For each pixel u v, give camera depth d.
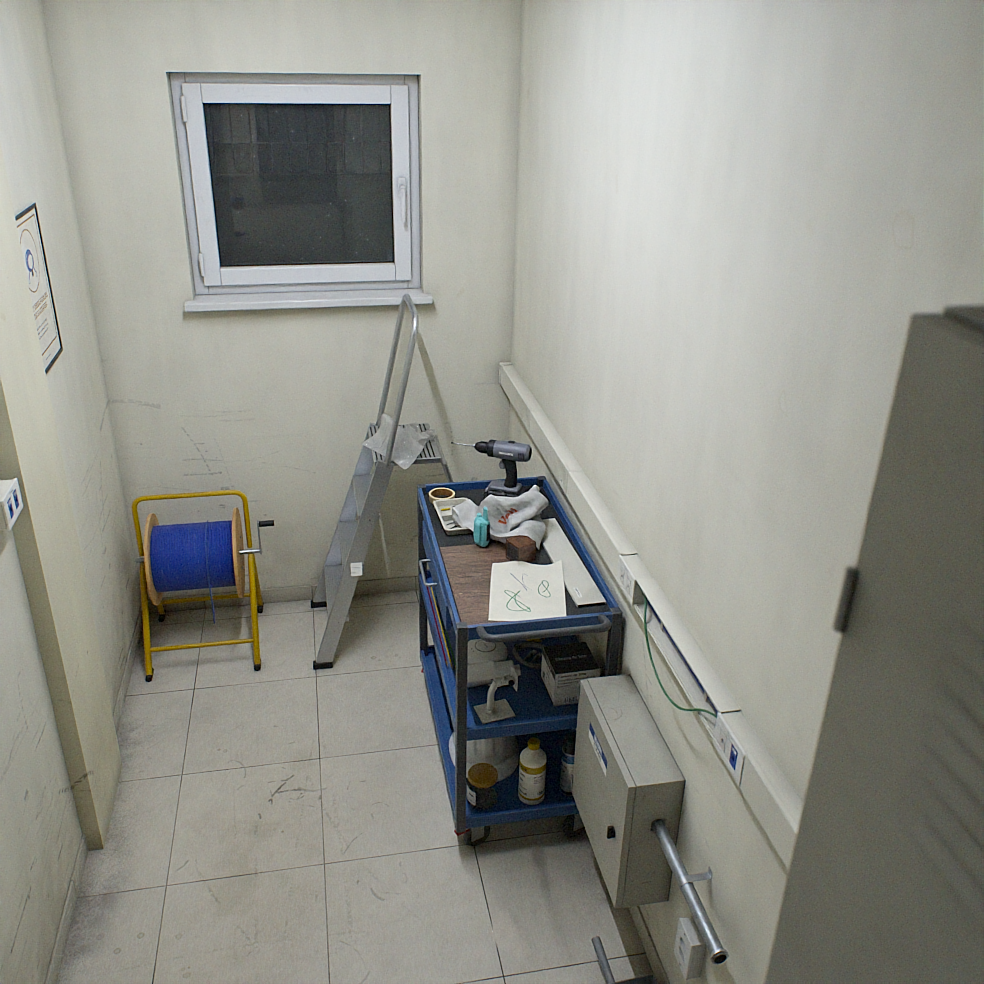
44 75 2.908
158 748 3.194
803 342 1.521
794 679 1.624
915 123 1.211
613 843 2.286
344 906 2.633
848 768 0.654
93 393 3.277
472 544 2.870
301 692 3.476
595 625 2.406
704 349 1.904
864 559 0.618
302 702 3.425
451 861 2.782
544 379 3.227
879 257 1.306
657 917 2.425
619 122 2.313
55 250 2.900
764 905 1.800
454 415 3.805
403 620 3.910
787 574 1.624
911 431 0.560
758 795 1.684
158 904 2.629
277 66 3.137
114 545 3.449
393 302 3.506
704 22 1.804
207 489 3.740
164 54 3.059
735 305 1.753
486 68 3.263
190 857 2.779
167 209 3.264
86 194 3.195
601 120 2.447
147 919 2.584
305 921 2.587
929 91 1.180
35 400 2.415
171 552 3.450
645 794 2.159
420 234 3.540
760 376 1.674
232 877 2.716
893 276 1.277
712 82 1.787
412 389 3.723
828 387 1.456
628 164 2.270
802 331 1.522
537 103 3.077
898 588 0.583
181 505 3.749
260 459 3.728
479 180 3.423
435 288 3.565
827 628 1.506
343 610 3.526
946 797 0.543
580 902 2.659
